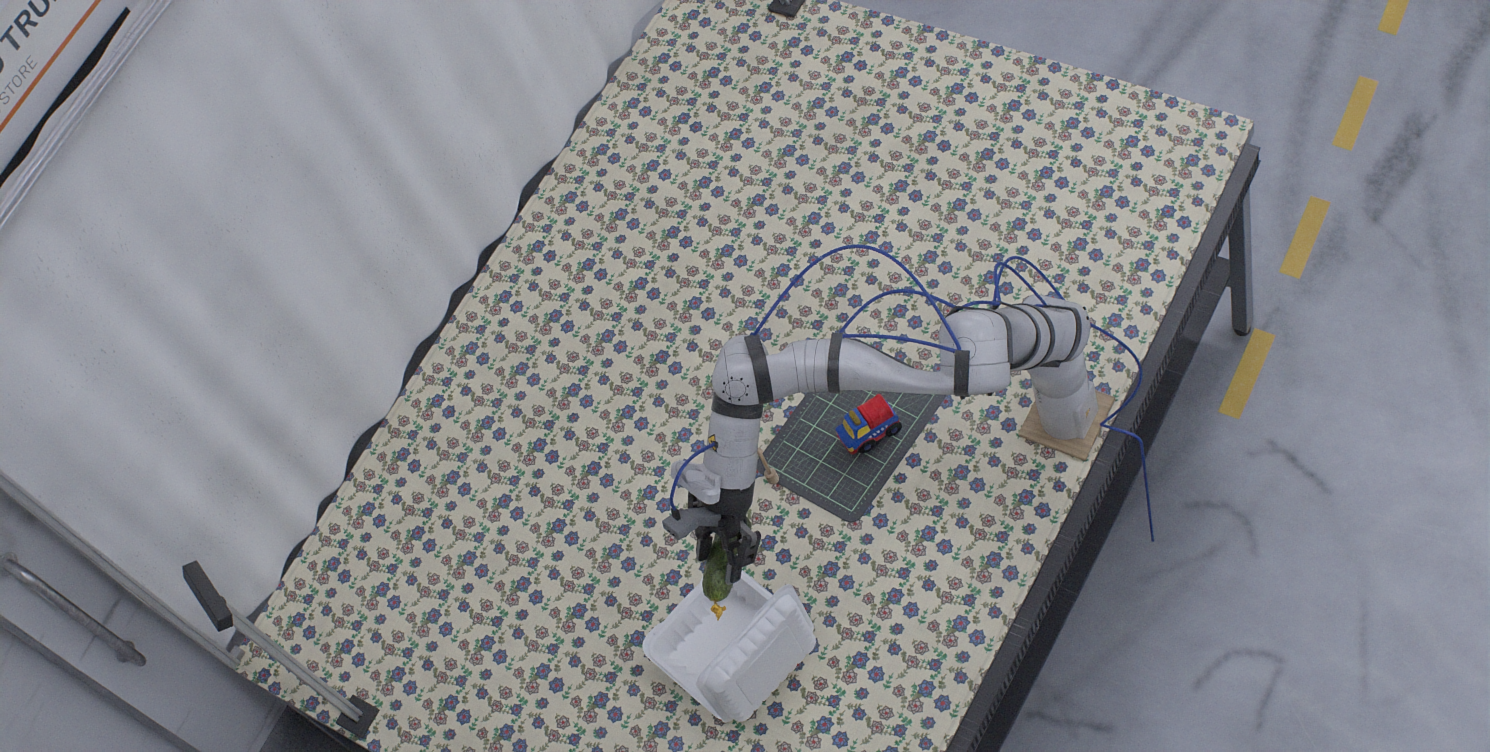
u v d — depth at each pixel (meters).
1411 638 3.352
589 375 3.293
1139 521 3.639
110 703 3.187
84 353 2.667
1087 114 3.288
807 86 3.492
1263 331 3.770
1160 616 3.526
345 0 2.901
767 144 3.447
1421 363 3.630
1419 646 3.339
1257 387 3.711
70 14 2.531
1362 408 3.620
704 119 3.519
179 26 2.616
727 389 2.393
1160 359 3.006
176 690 3.249
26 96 2.512
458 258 3.420
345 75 2.974
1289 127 4.003
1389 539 3.465
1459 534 3.425
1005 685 2.835
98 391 2.723
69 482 2.733
